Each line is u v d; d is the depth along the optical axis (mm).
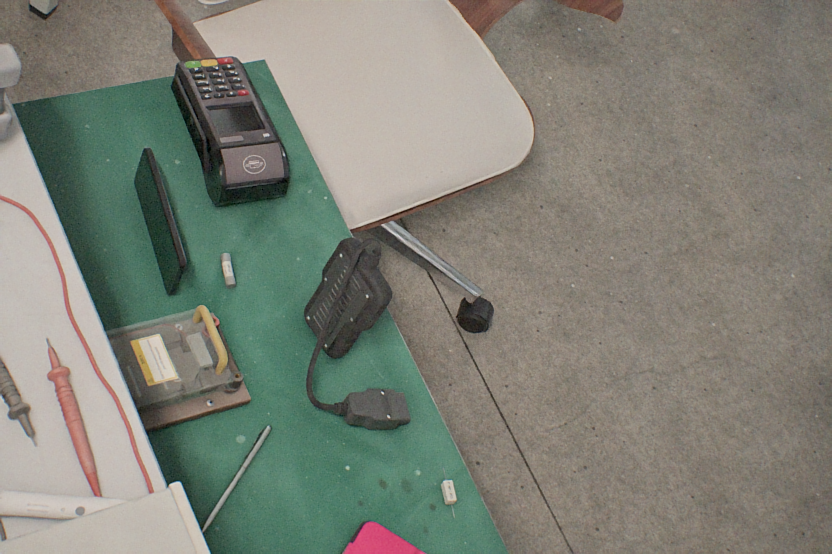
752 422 2818
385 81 2397
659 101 3182
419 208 2368
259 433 1627
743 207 3090
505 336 2769
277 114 1861
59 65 2816
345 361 1705
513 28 3179
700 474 2728
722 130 3187
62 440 1197
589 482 2657
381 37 2448
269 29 2410
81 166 1746
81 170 1743
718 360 2871
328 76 2376
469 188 2412
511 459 2639
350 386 1690
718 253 3009
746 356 2894
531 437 2673
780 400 2861
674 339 2869
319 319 1683
